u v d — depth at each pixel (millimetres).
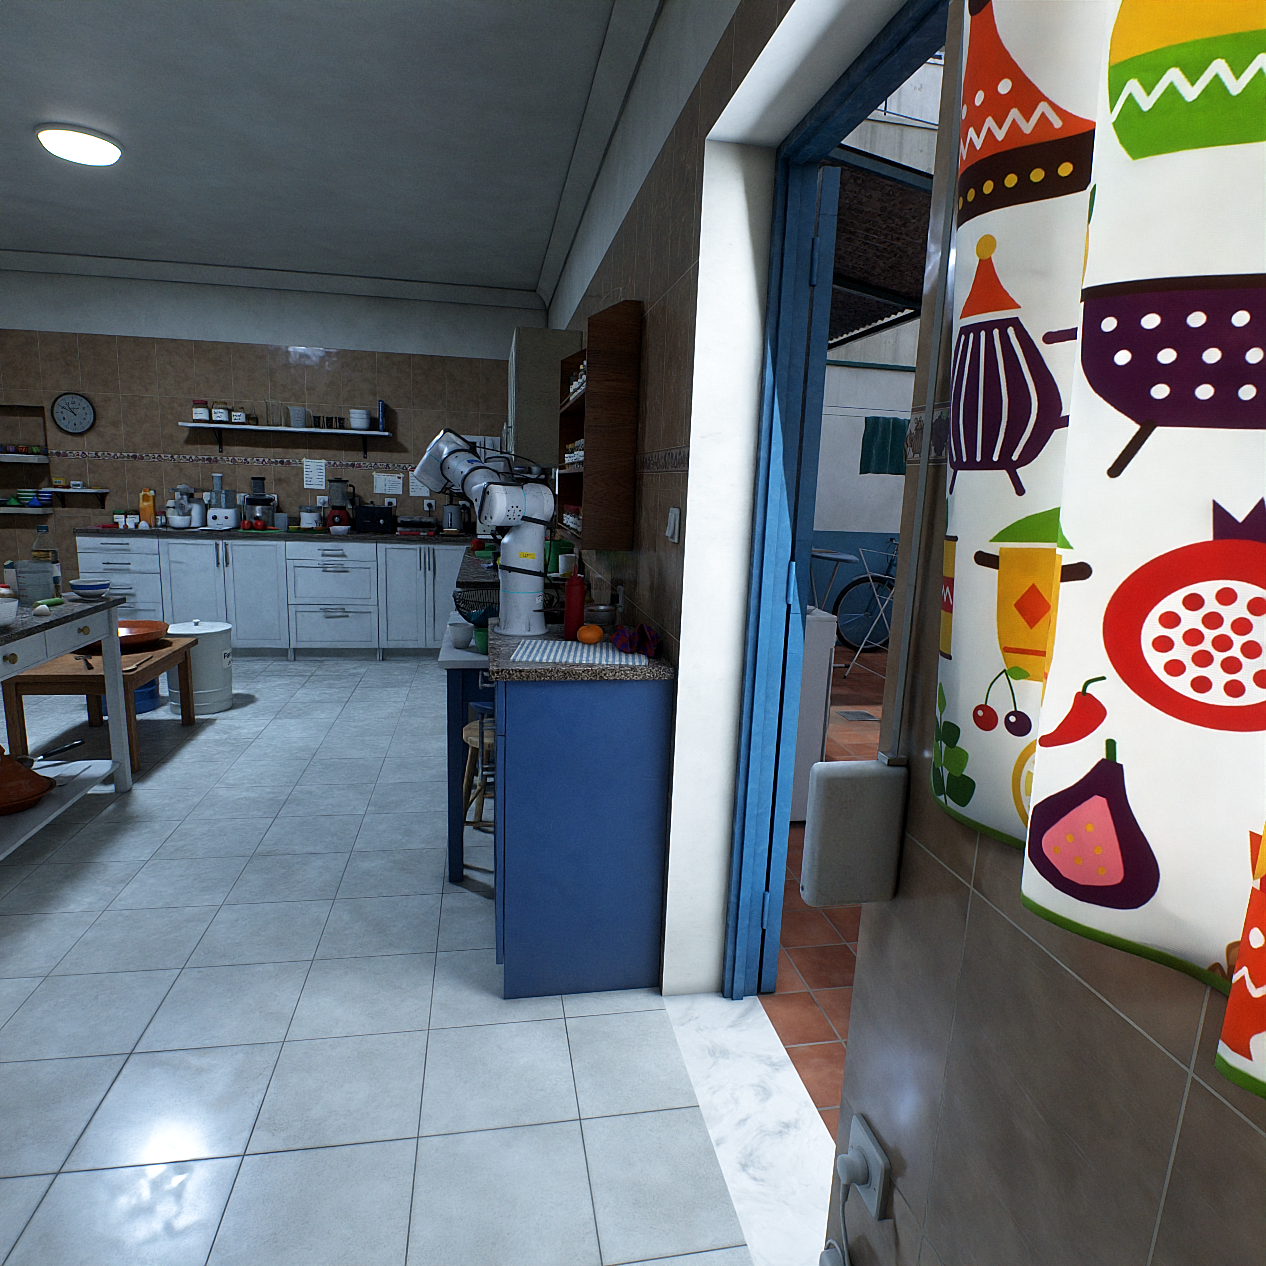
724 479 1840
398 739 4015
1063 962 633
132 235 4778
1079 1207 611
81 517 5640
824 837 855
